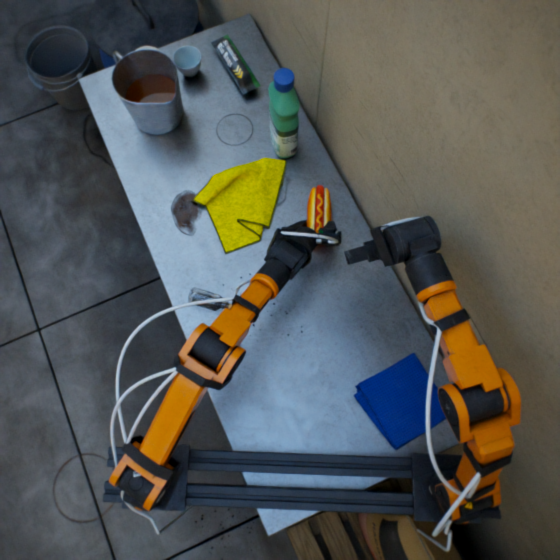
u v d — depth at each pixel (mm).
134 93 1288
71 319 2077
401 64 810
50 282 2125
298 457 1057
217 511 1855
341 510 1025
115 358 2026
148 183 1292
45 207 2224
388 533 1340
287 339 1168
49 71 2334
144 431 1943
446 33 671
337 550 1723
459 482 839
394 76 846
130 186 1291
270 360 1156
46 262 2151
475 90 664
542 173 611
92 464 1914
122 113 1353
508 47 577
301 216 1254
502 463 733
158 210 1270
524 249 709
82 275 2129
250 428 1115
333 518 1752
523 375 860
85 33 2483
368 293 1193
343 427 1110
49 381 2008
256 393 1136
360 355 1153
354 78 996
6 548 1841
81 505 1875
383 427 1095
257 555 1810
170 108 1212
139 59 1251
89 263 2143
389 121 932
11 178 2269
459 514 878
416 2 704
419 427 1092
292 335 1171
